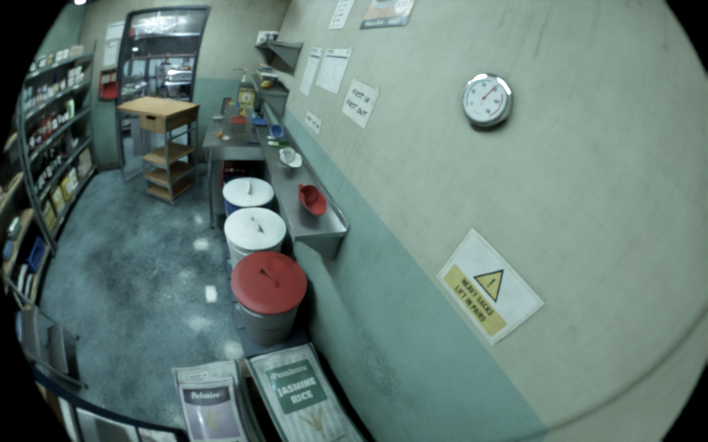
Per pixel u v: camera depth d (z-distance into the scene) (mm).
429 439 517
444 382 493
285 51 1242
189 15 2568
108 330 675
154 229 1500
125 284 998
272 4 1706
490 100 355
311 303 1254
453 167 469
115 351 620
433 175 516
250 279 988
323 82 972
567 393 226
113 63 950
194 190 2122
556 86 256
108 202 1358
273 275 1061
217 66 1913
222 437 428
